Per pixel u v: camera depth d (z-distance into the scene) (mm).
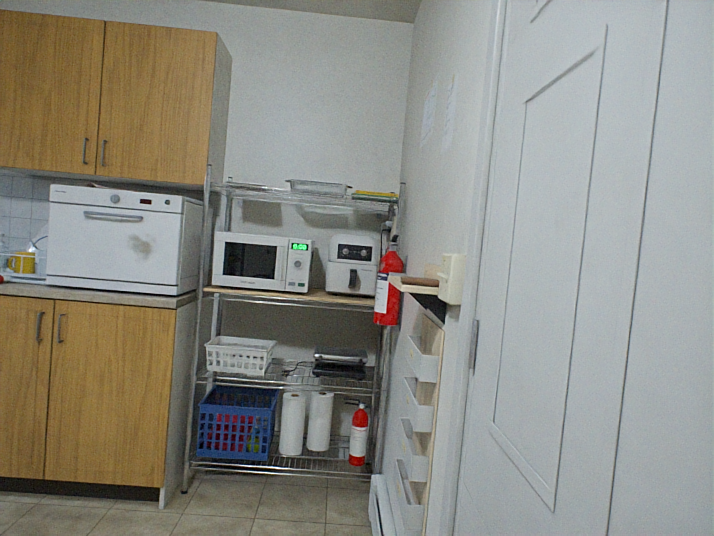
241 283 2232
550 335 660
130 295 2035
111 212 2031
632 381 474
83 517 1976
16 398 2019
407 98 2602
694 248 407
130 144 2270
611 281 525
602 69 582
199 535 1927
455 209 1276
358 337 2680
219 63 2343
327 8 2529
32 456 2032
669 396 421
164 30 2252
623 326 491
